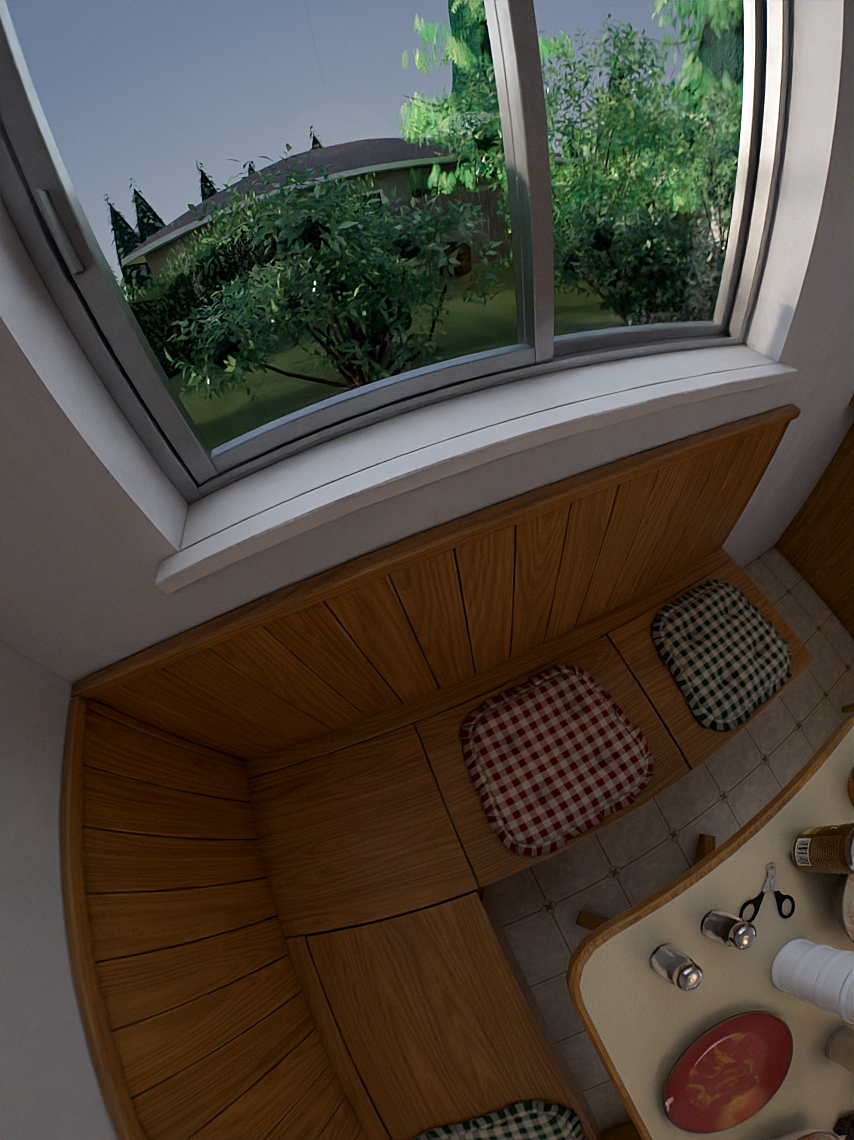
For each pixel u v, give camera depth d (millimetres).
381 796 707
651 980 242
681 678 734
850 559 973
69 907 194
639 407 378
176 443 335
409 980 456
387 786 719
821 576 1145
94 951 185
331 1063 330
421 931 521
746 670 678
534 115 188
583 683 764
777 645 699
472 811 664
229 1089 160
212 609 417
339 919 546
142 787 432
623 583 793
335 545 422
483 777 688
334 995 437
